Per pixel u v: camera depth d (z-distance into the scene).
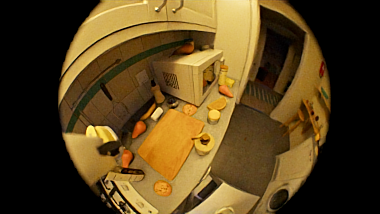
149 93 0.558
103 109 0.254
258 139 1.037
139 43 0.329
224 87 0.531
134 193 0.113
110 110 0.302
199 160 0.287
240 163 0.832
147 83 0.517
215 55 0.432
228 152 0.997
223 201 0.180
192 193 0.483
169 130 0.375
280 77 1.543
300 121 0.526
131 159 0.241
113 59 0.234
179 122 0.406
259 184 0.453
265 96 1.776
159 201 0.122
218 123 0.412
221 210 0.119
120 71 0.304
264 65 3.142
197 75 0.335
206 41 0.611
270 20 0.621
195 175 0.237
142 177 0.195
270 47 2.393
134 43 0.301
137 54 0.358
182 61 0.351
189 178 0.228
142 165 0.250
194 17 0.242
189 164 0.275
